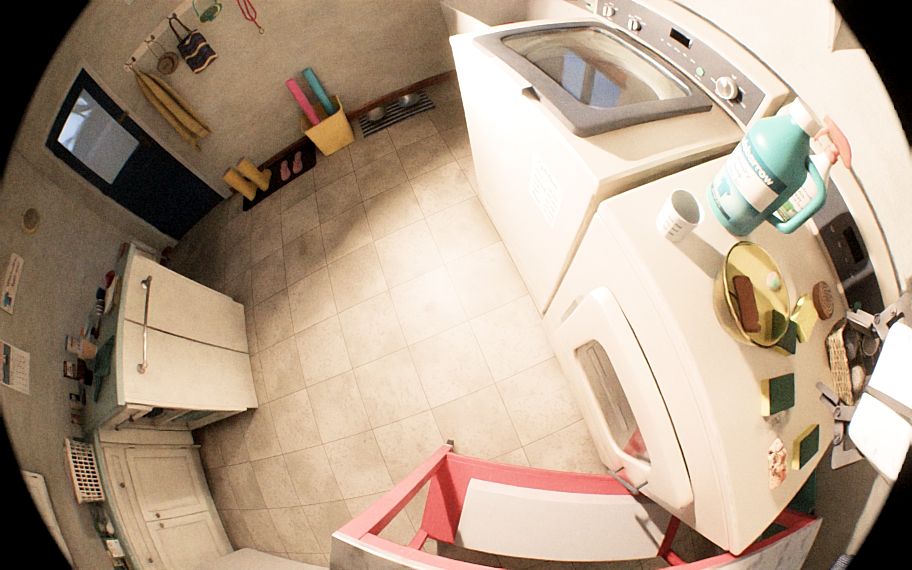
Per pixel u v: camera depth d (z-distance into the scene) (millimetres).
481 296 1348
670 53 477
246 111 1432
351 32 1296
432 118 1785
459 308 1346
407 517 1079
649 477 469
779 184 209
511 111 585
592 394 762
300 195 1764
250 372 1408
